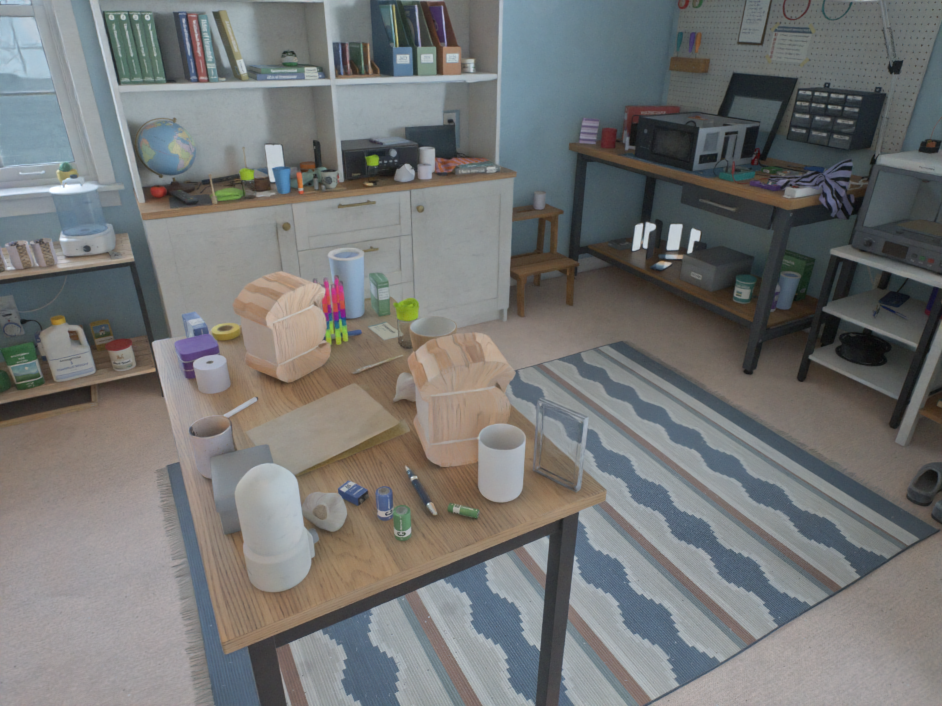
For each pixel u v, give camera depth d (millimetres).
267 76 2545
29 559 1916
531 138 3558
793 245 3326
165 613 1746
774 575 1877
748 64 3306
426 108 3169
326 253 2776
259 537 831
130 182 2704
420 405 1113
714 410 2665
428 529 985
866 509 2135
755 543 1991
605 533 2022
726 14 3357
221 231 2535
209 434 1106
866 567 1909
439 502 1040
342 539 965
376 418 1213
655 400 2729
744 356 3106
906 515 2111
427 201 2908
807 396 2781
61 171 2603
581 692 1546
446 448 1103
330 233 2756
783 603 1788
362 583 890
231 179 2799
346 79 2666
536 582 1844
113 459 2346
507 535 992
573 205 3804
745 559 1931
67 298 2767
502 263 3254
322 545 953
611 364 3012
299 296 1329
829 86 2966
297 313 1332
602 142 3509
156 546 1965
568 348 3165
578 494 1060
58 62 2503
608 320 3463
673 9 3666
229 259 2595
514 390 2793
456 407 1068
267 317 1272
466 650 1644
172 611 1752
